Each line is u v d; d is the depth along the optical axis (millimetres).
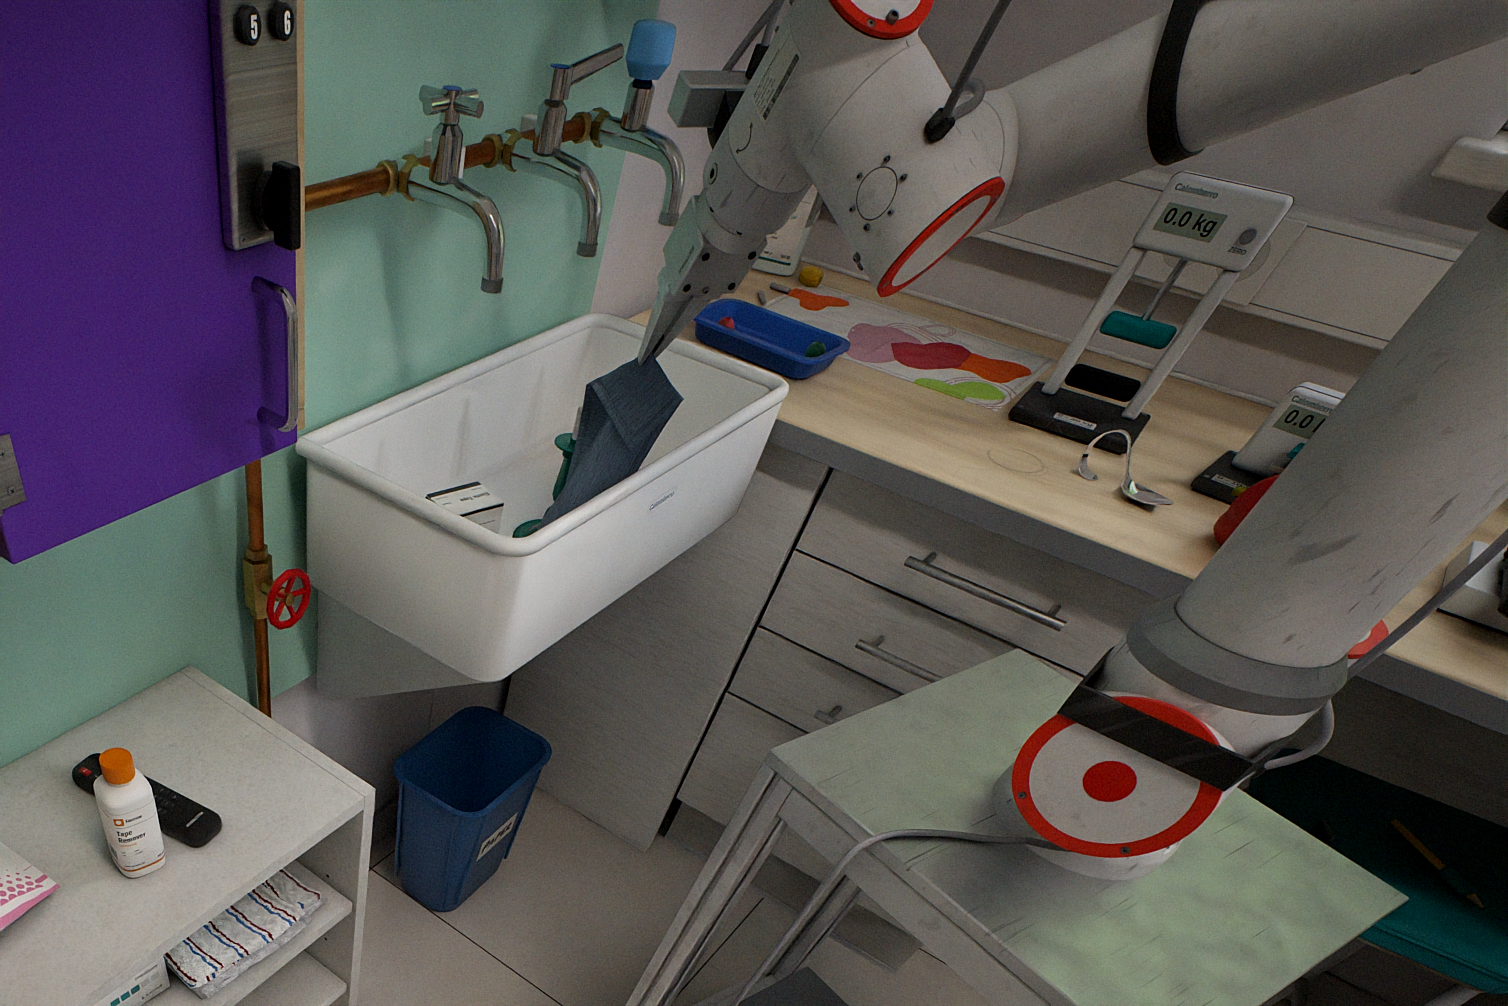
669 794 1622
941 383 1198
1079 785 607
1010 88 588
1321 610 488
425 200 798
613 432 888
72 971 771
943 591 1137
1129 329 1073
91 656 914
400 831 1525
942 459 1069
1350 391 459
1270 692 517
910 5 545
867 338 1278
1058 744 604
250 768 930
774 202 648
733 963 1604
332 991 1203
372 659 1124
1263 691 518
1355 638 501
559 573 900
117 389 568
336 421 940
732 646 1369
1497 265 395
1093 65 548
